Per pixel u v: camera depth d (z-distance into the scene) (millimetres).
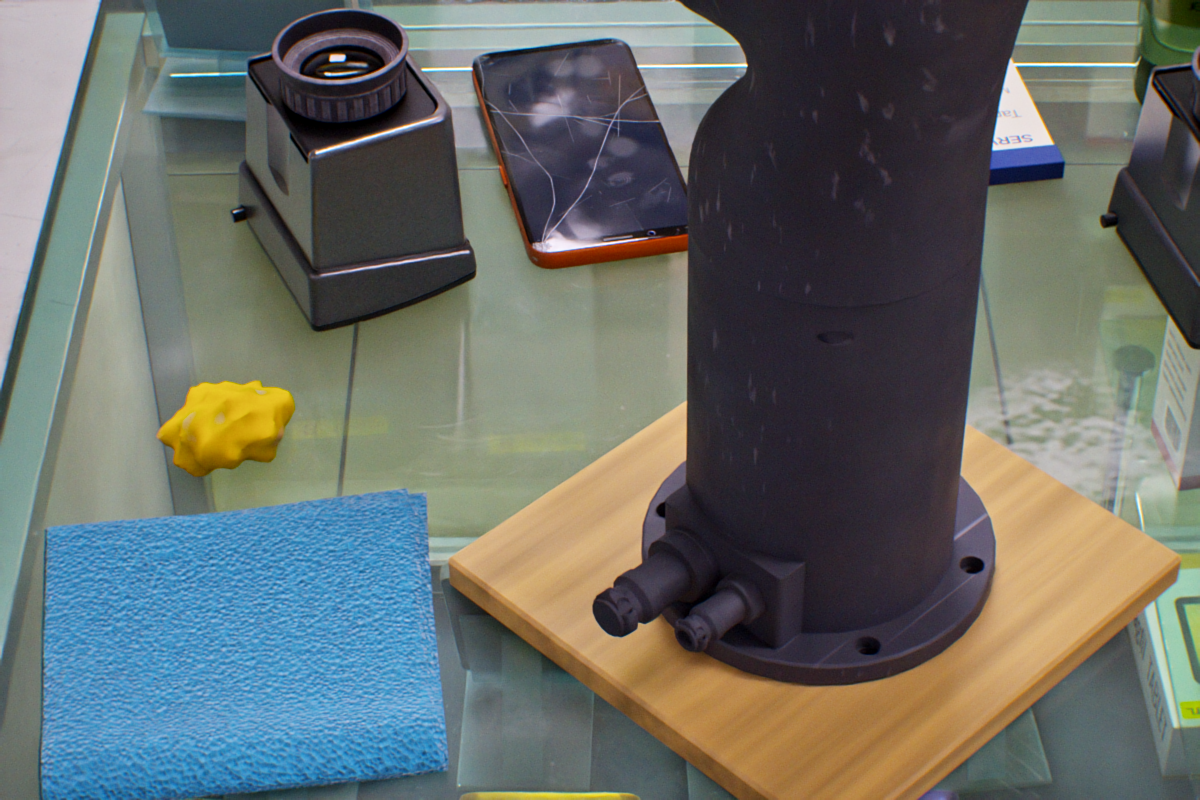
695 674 925
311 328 1085
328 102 1048
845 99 769
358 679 938
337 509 1001
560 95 1191
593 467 1004
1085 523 978
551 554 970
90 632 957
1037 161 1151
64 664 945
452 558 969
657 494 978
